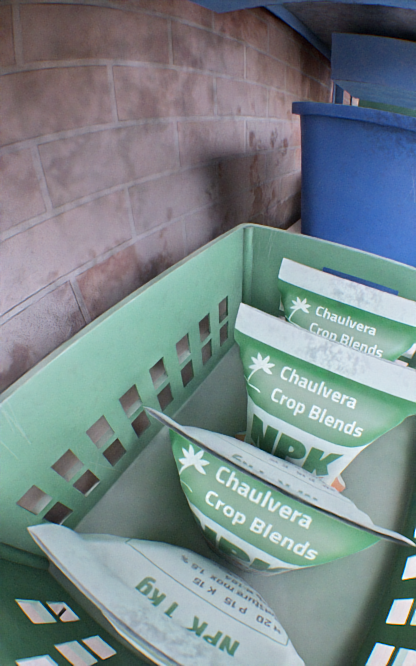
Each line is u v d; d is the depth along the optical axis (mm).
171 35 279
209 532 165
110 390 242
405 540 92
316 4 353
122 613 80
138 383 276
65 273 325
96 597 82
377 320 245
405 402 172
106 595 85
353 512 135
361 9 328
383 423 180
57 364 183
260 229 352
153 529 256
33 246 273
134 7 210
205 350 467
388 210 303
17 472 171
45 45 168
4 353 281
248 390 229
